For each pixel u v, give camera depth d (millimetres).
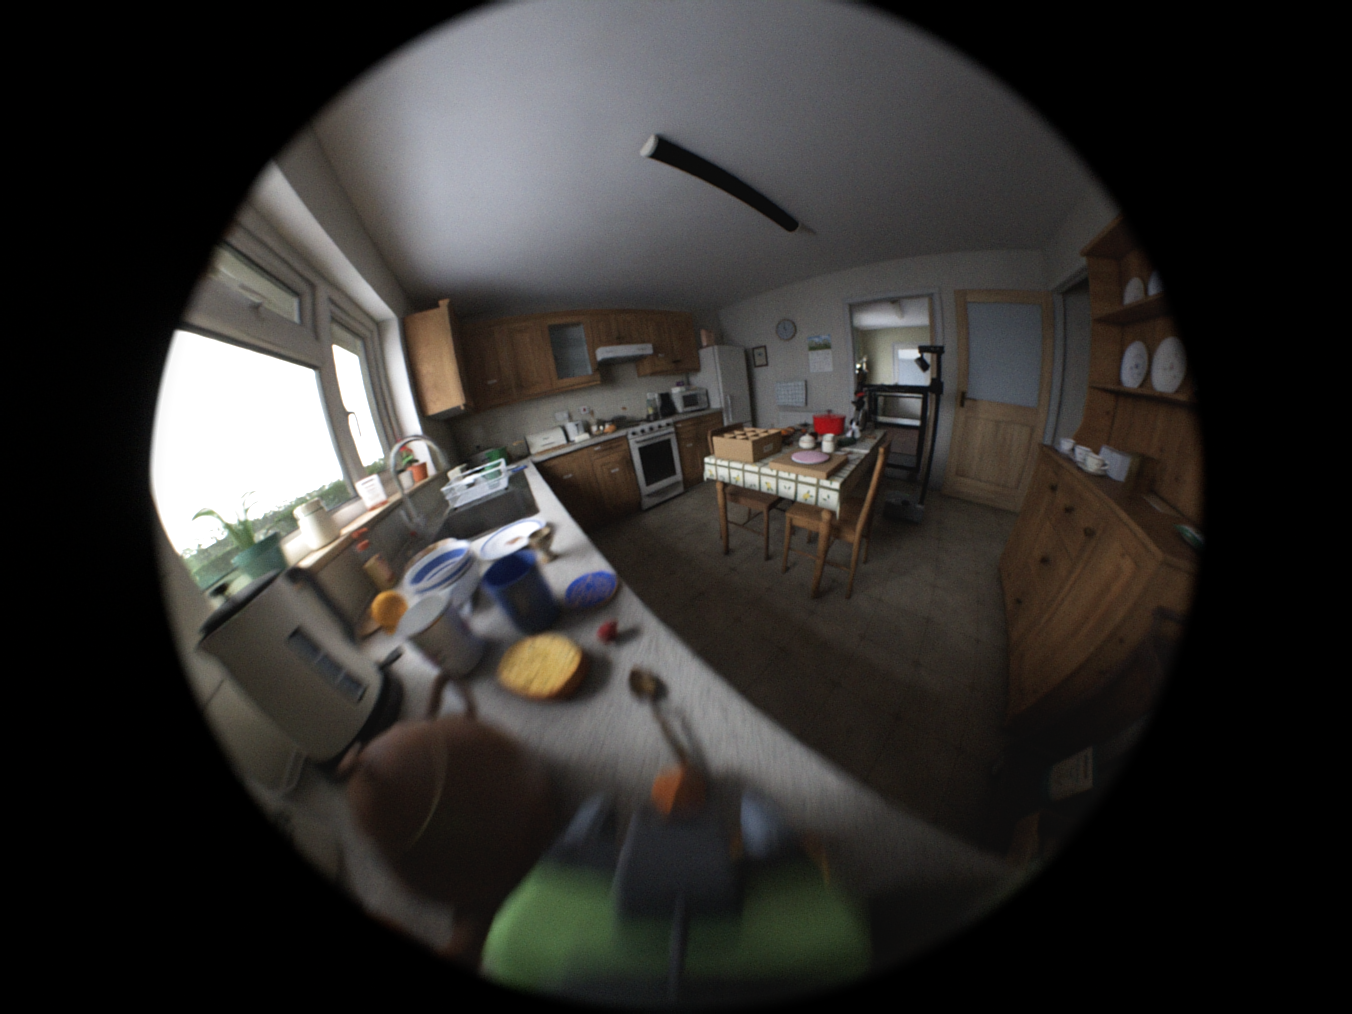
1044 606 333
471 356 1498
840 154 445
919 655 716
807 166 580
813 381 2690
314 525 229
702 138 472
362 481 472
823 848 52
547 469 1923
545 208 754
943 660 637
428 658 174
